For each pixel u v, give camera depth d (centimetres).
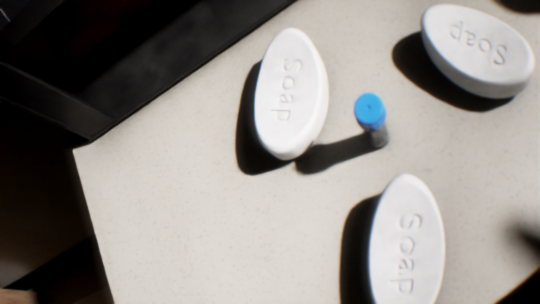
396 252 21.3
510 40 17.3
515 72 16.8
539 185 16.3
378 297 21.1
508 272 16.8
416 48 25.0
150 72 40.9
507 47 17.5
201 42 37.7
